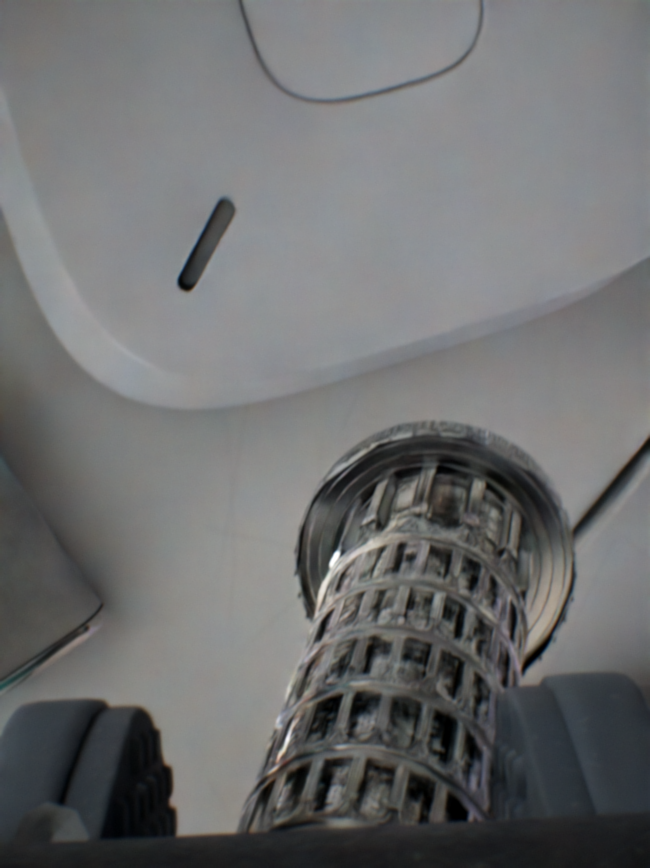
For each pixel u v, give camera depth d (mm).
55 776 92
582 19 235
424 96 229
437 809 119
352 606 154
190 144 221
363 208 229
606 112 237
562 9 234
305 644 156
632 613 291
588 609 288
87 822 88
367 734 128
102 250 220
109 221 220
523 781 96
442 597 149
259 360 227
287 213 226
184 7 220
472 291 234
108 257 220
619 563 289
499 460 177
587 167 237
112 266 220
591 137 237
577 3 234
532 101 234
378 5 227
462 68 231
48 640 250
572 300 261
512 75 233
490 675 142
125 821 92
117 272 220
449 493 176
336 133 227
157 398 248
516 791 96
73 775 94
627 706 98
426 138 230
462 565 161
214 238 225
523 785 95
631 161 239
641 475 289
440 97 230
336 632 145
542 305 244
